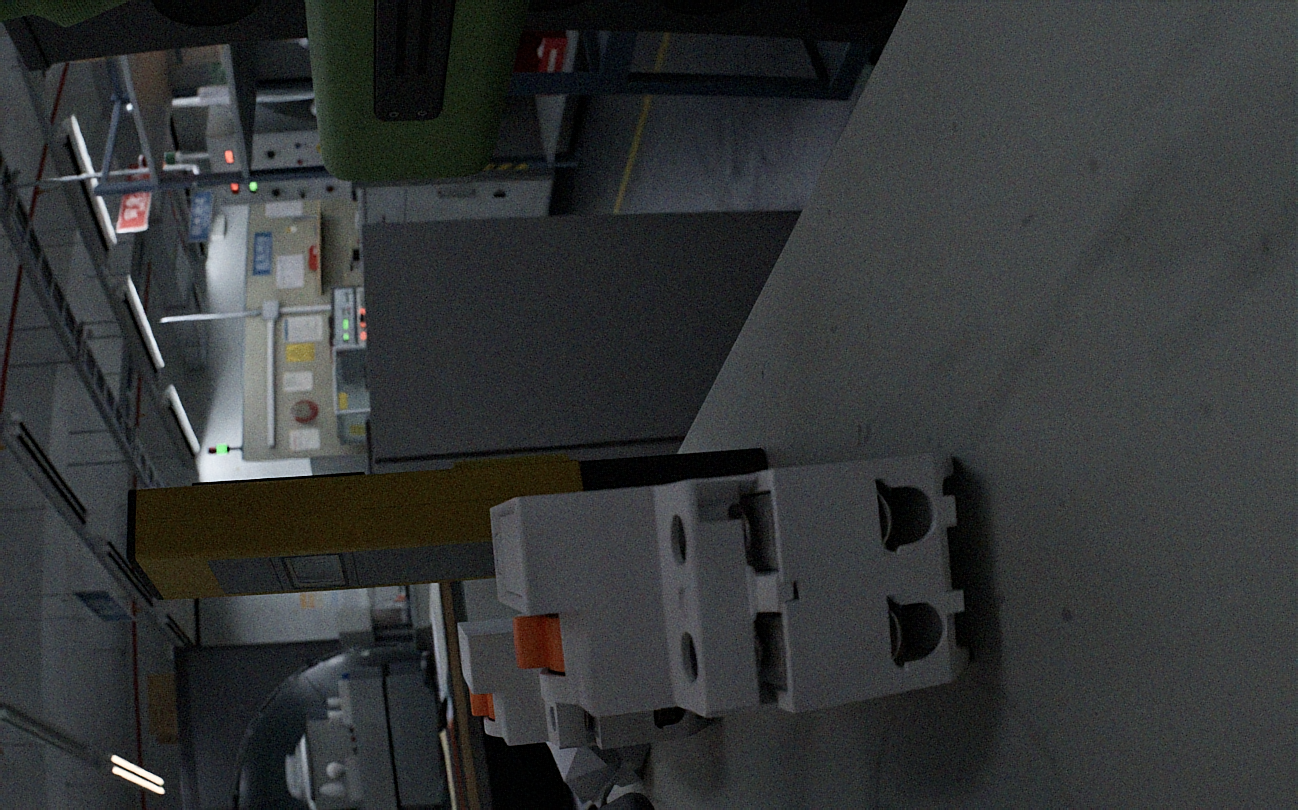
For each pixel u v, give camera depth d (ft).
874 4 1.953
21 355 18.004
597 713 0.518
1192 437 0.363
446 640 6.232
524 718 1.010
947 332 0.550
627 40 4.377
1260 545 0.326
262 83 13.248
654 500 0.540
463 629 1.074
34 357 18.046
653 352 6.020
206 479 28.186
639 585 0.532
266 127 13.424
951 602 0.499
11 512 16.541
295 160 13.990
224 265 31.583
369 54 1.119
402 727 8.633
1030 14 0.440
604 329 5.929
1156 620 0.386
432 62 1.151
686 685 0.508
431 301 5.667
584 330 5.902
